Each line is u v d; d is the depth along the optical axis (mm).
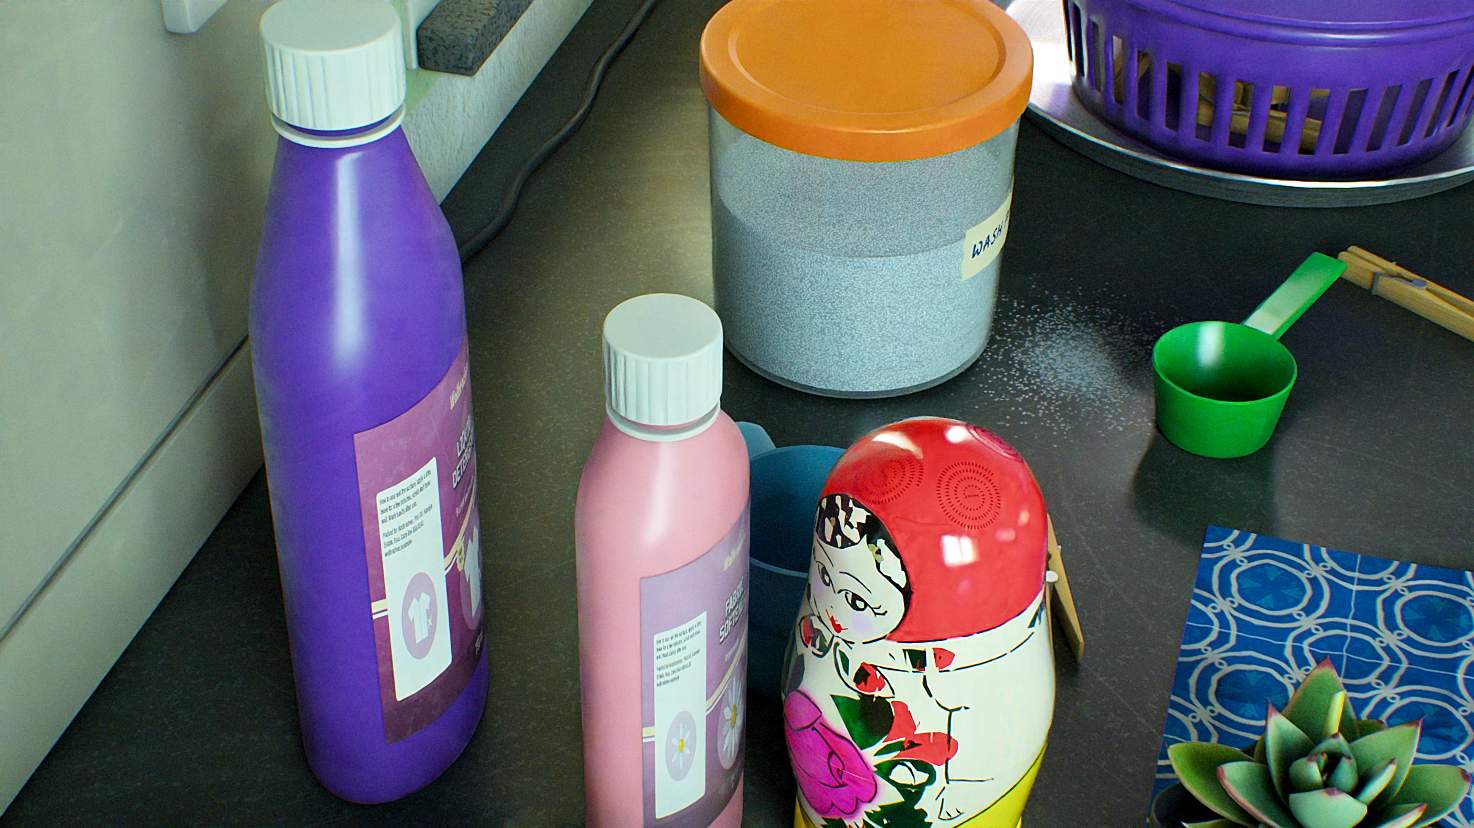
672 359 626
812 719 698
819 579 681
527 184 1081
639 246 1040
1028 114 1122
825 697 691
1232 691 817
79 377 759
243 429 887
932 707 676
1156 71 1068
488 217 1058
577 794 775
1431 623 846
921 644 666
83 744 791
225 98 823
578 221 1056
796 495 828
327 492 687
